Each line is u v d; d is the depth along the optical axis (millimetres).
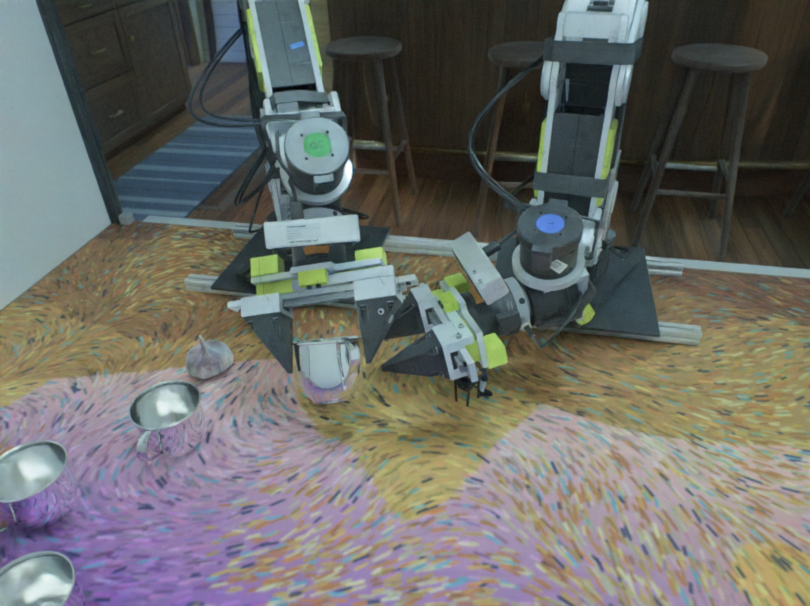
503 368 798
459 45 2860
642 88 2779
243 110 4366
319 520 620
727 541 586
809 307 884
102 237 1127
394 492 645
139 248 1089
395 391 769
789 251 2580
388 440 704
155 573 578
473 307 636
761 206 2918
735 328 850
